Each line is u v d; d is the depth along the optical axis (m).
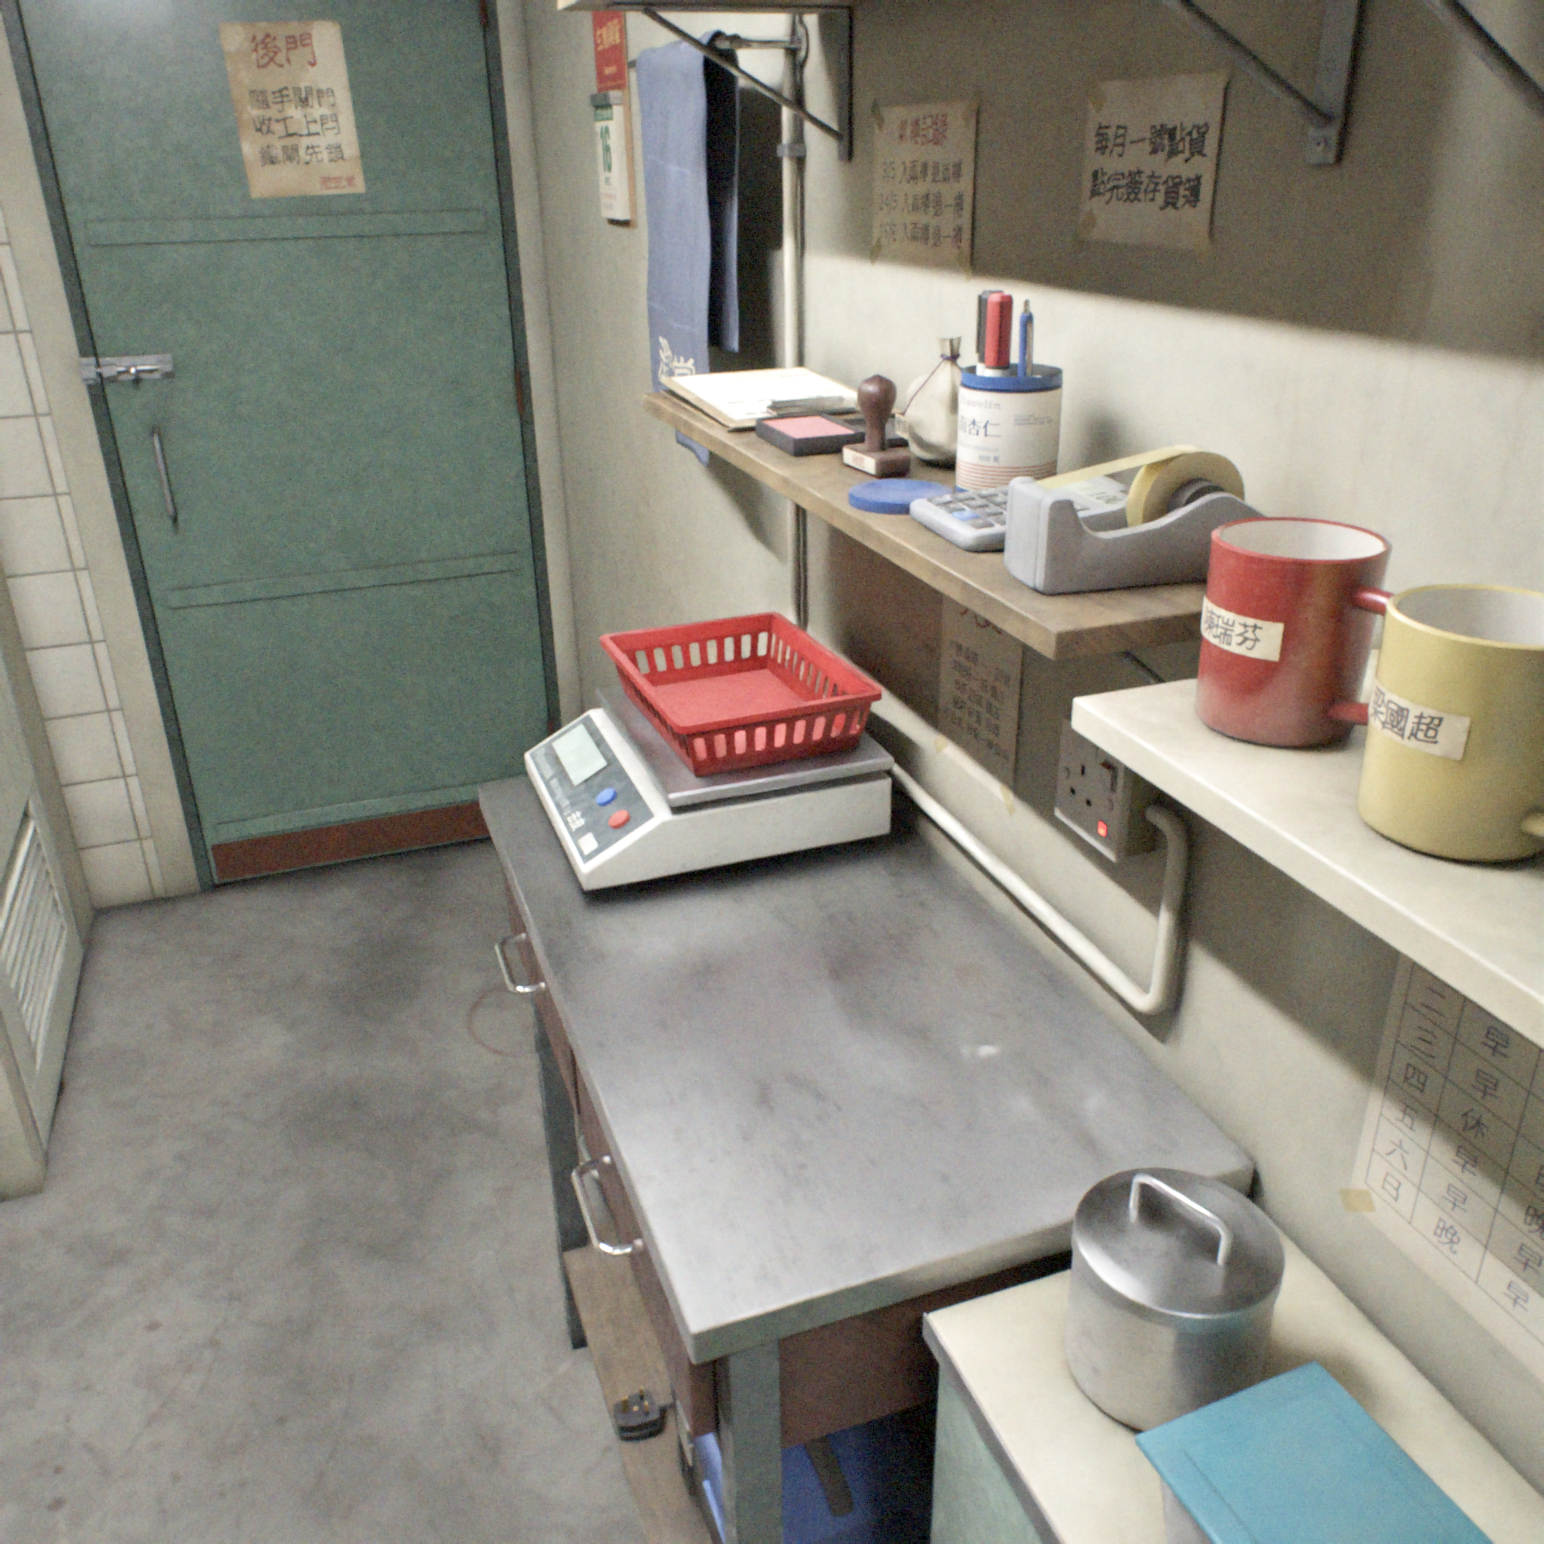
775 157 1.496
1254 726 0.637
